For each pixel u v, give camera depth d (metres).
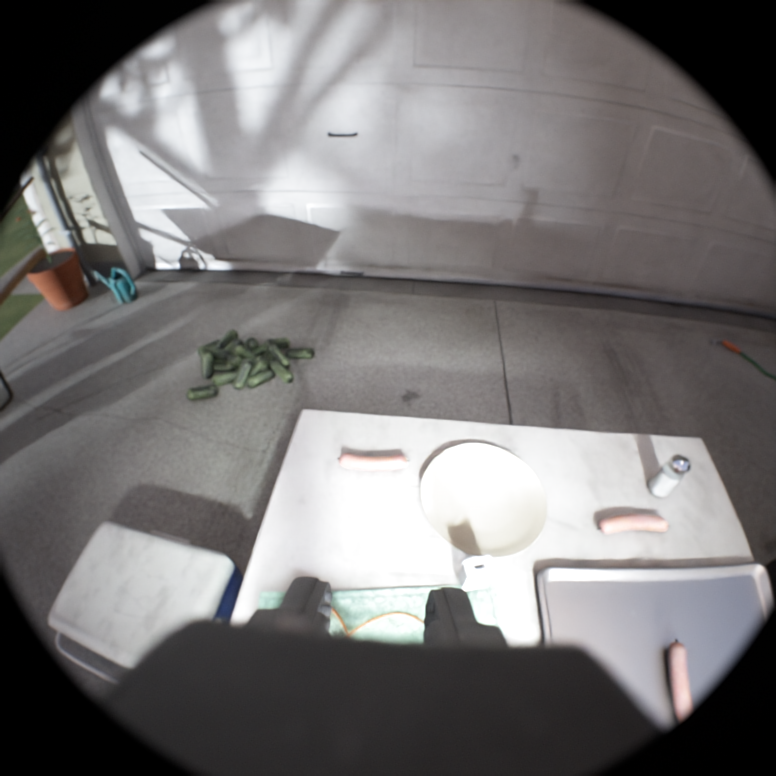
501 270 2.273
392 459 0.624
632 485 0.617
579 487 0.616
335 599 0.491
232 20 1.448
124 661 0.688
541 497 0.585
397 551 0.543
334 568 0.525
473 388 1.734
